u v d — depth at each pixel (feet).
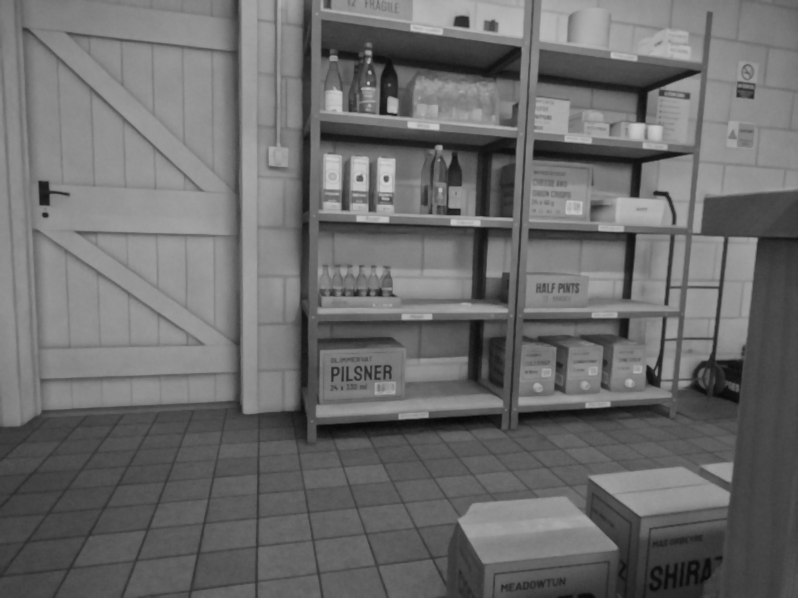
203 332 8.446
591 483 4.006
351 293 7.921
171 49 7.903
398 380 7.809
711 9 9.507
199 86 8.060
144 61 7.831
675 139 9.631
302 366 8.363
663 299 9.988
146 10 7.702
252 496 5.654
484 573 3.199
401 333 8.740
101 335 8.125
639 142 7.858
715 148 9.882
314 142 6.661
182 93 8.012
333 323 8.440
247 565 4.480
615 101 9.236
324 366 7.481
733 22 9.657
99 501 5.455
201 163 8.142
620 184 9.458
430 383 8.822
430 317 7.343
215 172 8.263
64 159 7.719
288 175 7.982
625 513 3.631
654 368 9.539
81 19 7.510
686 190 9.830
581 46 7.441
